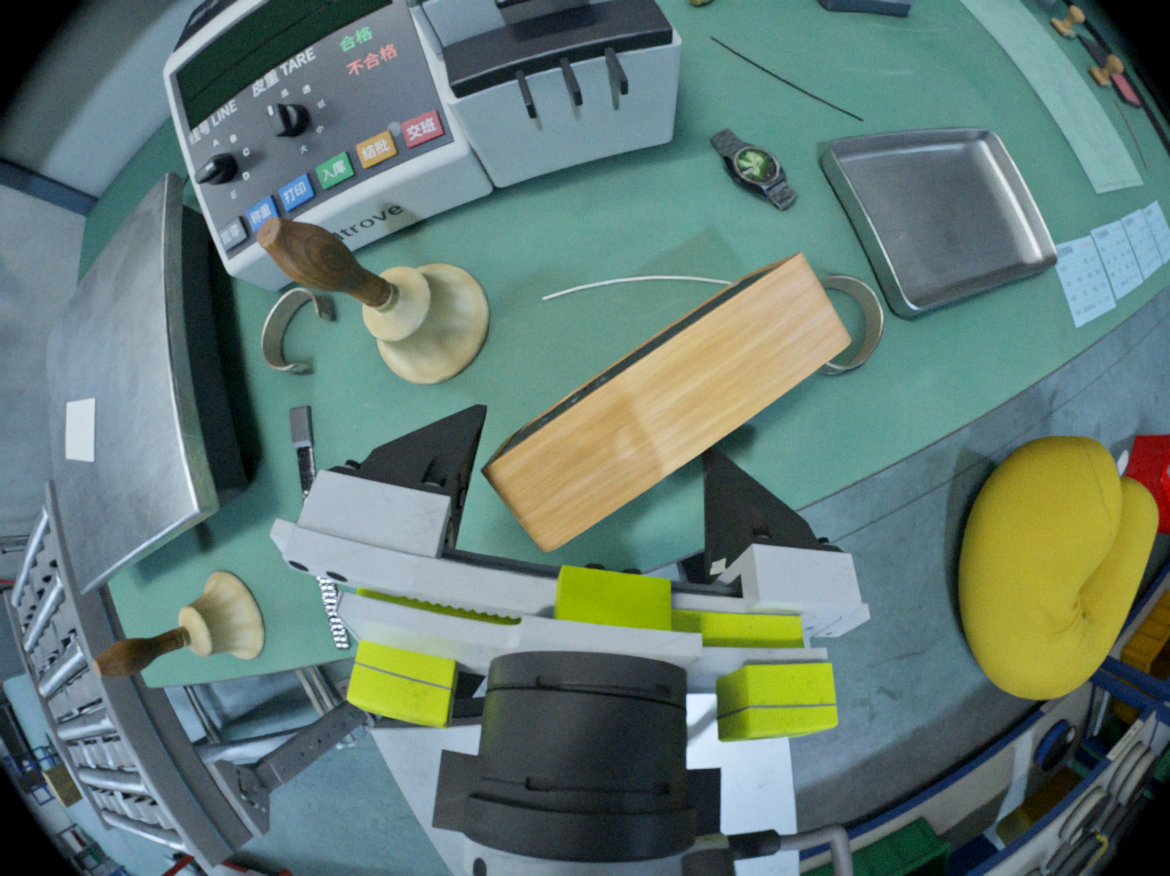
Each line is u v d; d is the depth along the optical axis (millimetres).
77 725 484
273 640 310
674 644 106
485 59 173
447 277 277
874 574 1064
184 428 231
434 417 296
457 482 148
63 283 451
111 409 238
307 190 227
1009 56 240
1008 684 789
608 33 168
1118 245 231
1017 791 834
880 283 265
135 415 233
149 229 236
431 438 159
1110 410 953
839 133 269
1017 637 739
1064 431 988
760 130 276
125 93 257
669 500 281
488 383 292
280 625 309
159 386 229
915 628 1046
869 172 264
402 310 237
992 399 257
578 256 287
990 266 253
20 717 2026
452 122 222
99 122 258
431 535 123
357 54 188
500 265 292
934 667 1035
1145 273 224
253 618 304
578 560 286
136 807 470
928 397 264
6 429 565
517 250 291
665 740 96
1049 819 473
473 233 294
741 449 277
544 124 227
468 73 174
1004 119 249
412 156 230
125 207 348
